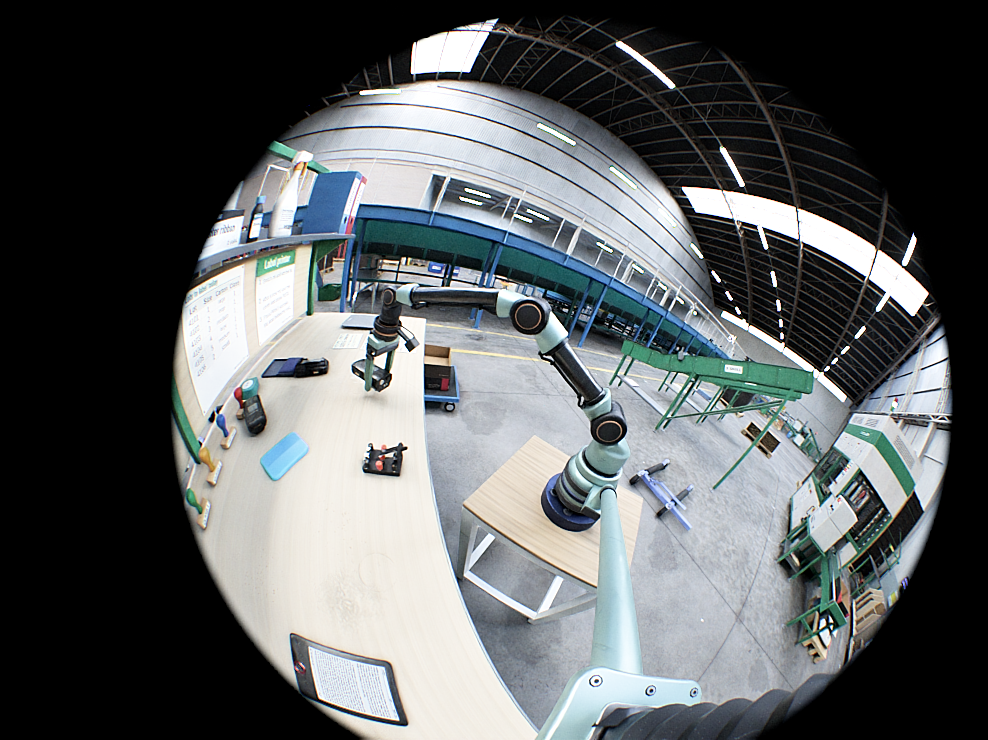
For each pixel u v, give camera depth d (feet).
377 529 0.868
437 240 10.554
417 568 0.822
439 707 0.250
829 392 40.663
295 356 1.383
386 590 0.642
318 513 0.704
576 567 1.496
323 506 0.754
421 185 20.538
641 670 0.170
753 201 22.697
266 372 0.991
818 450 29.543
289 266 1.114
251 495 0.399
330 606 0.390
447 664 0.475
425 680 0.353
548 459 2.429
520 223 47.709
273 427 0.796
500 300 1.135
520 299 1.121
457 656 0.531
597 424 1.421
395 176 17.116
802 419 49.354
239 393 0.530
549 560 1.482
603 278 14.280
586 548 1.673
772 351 58.280
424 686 0.322
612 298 19.677
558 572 1.504
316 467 0.883
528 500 1.895
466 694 0.368
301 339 1.611
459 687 0.390
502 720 0.286
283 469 0.681
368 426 1.360
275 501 0.530
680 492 6.412
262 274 0.653
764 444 15.851
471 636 0.647
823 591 2.050
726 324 72.497
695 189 31.416
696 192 32.252
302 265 1.419
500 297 1.133
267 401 0.862
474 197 36.521
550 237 53.694
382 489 1.068
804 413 48.785
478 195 34.249
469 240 11.540
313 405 1.177
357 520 0.835
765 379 6.137
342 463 1.027
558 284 16.525
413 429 1.560
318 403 1.222
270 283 0.854
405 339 1.348
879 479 2.418
